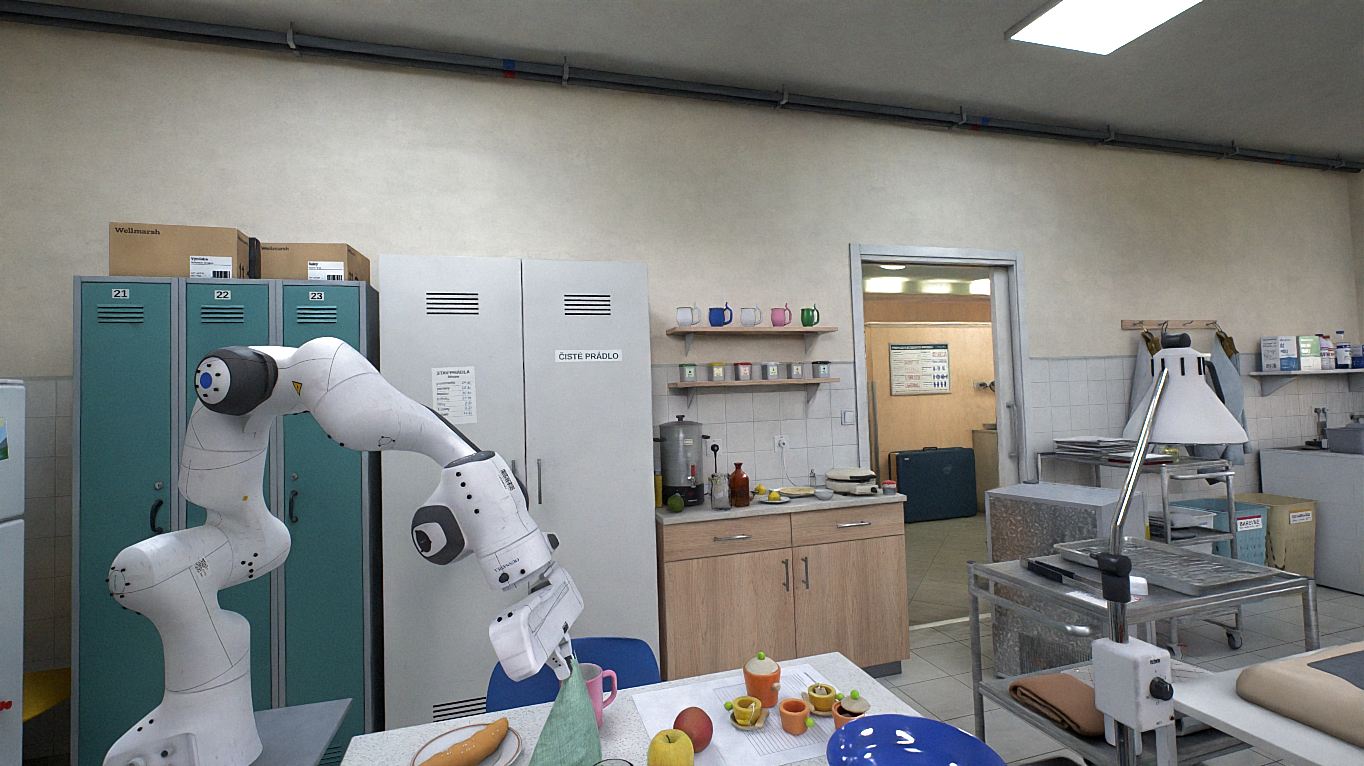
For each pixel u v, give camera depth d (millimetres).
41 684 2039
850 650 2703
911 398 6160
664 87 2886
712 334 3017
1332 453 3721
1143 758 1327
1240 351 4121
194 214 2425
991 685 1666
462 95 2742
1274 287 4250
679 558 2498
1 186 2254
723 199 3084
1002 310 3621
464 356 2222
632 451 2384
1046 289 3661
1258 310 4192
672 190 3008
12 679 1619
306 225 2538
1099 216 3811
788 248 3177
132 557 880
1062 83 3158
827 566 2689
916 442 6153
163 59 2420
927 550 4908
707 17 2500
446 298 2213
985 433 6177
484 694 2188
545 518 2278
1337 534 3701
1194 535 2962
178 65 2433
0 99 2266
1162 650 983
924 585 4062
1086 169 3798
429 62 2633
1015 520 2683
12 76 2279
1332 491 3719
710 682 1272
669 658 2466
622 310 2399
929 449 6110
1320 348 4148
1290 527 3641
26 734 2202
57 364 2277
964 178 3524
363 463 2116
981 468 6238
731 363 3051
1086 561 1655
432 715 2136
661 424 2762
